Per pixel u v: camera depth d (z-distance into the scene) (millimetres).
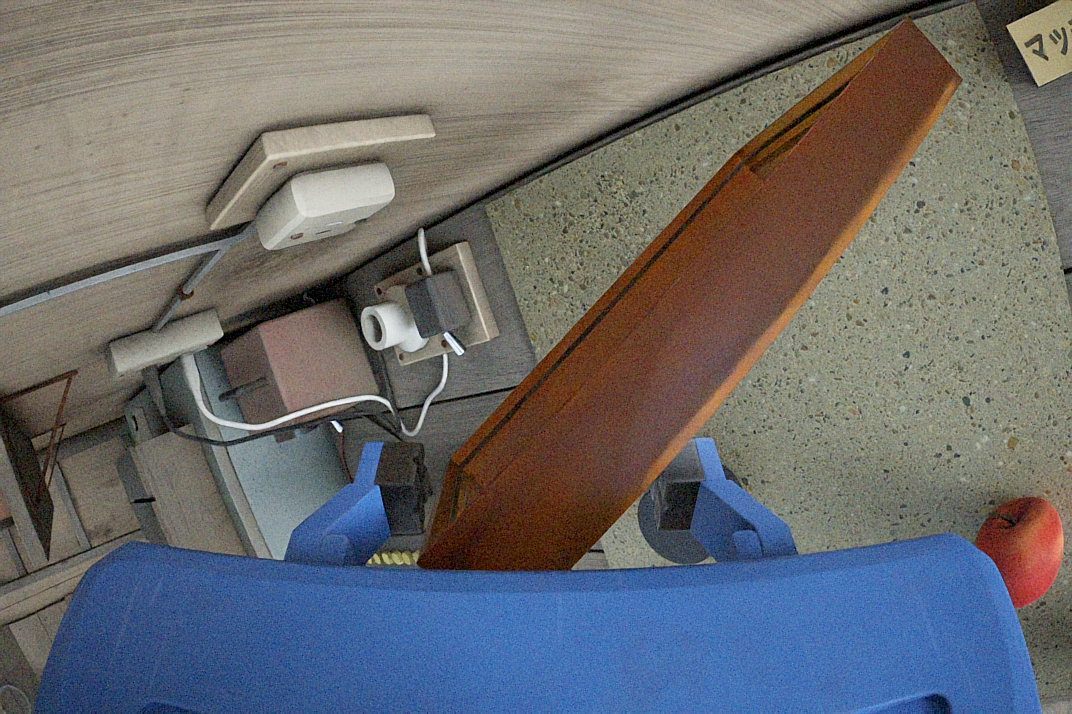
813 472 418
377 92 233
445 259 583
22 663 1465
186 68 148
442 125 310
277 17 146
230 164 240
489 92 284
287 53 169
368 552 150
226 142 216
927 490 363
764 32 303
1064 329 278
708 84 396
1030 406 303
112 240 254
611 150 451
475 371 625
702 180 412
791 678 96
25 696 1399
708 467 153
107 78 129
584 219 485
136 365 509
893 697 89
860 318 368
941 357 338
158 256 304
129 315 434
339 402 692
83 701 78
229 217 270
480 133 352
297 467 889
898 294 347
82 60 114
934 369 343
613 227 470
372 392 730
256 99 192
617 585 114
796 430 419
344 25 167
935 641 97
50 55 103
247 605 106
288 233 261
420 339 626
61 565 1567
